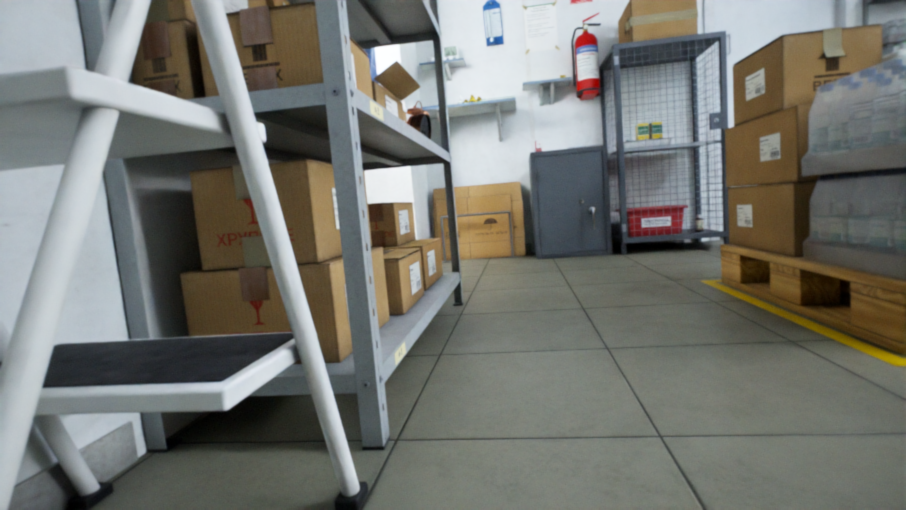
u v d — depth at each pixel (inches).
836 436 24.49
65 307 24.53
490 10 118.30
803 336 40.43
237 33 27.70
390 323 38.22
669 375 34.32
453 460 25.18
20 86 10.15
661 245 115.65
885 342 36.18
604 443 25.66
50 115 11.24
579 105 118.41
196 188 28.92
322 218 29.47
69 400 15.03
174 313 32.10
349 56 25.66
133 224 29.20
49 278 9.46
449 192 64.22
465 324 53.95
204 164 36.24
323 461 26.17
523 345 44.31
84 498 23.33
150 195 30.71
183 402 14.51
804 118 47.21
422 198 117.53
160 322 30.82
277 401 35.44
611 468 23.26
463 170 123.88
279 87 27.78
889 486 20.26
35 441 22.61
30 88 10.12
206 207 28.97
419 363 41.55
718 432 25.84
